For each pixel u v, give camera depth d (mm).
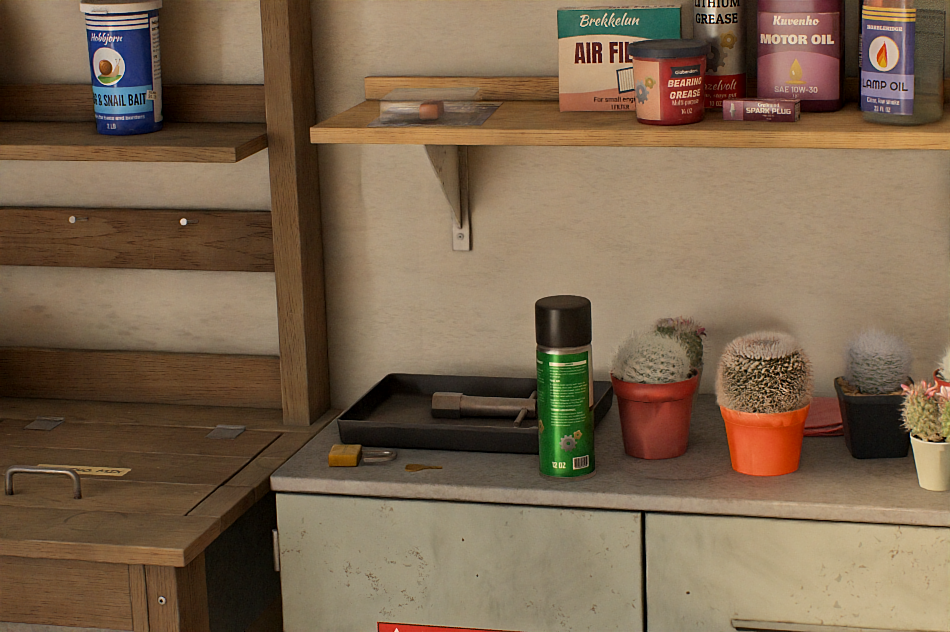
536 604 2653
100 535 2636
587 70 2823
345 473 2698
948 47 2797
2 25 3127
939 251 2859
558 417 2621
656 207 2942
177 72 3074
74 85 3094
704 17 2774
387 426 2776
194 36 3056
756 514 2552
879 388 2656
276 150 2959
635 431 2703
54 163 3155
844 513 2524
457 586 2675
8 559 2668
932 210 2849
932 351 2891
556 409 2620
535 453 2738
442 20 2959
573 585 2635
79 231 3138
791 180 2887
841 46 2747
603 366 3012
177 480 2831
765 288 2929
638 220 2953
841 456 2693
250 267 3083
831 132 2624
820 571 2552
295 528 2713
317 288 3051
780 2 2742
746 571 2575
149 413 3125
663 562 2599
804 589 2562
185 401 3159
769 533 2557
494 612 2670
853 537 2532
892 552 2524
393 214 3040
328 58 3013
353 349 3102
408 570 2687
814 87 2751
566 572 2634
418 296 3058
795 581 2562
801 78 2754
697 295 2955
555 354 2604
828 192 2878
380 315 3079
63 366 3196
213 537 2666
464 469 2696
